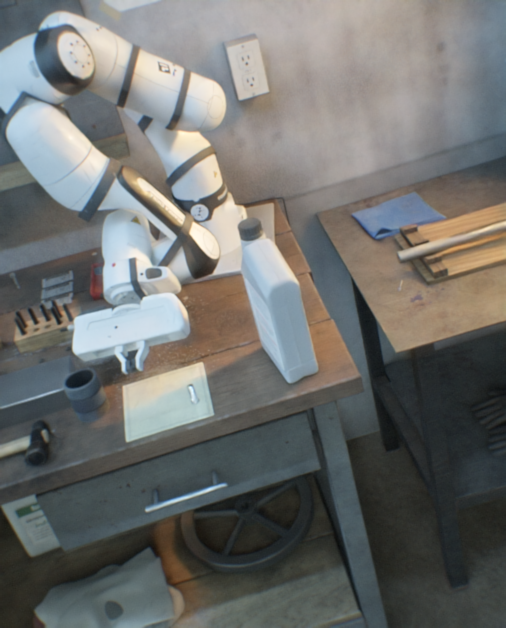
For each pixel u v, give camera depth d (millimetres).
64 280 1828
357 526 1600
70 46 1276
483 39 1871
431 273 1645
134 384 1448
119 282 1362
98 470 1329
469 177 1980
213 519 2048
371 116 1912
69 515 1432
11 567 2075
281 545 1890
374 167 1984
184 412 1352
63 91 1300
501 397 2006
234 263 1704
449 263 1671
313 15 1764
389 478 2296
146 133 1641
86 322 1374
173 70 1521
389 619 1948
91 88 1455
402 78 1879
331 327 1462
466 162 2028
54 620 1806
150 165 1866
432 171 2022
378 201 1983
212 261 1453
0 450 1346
